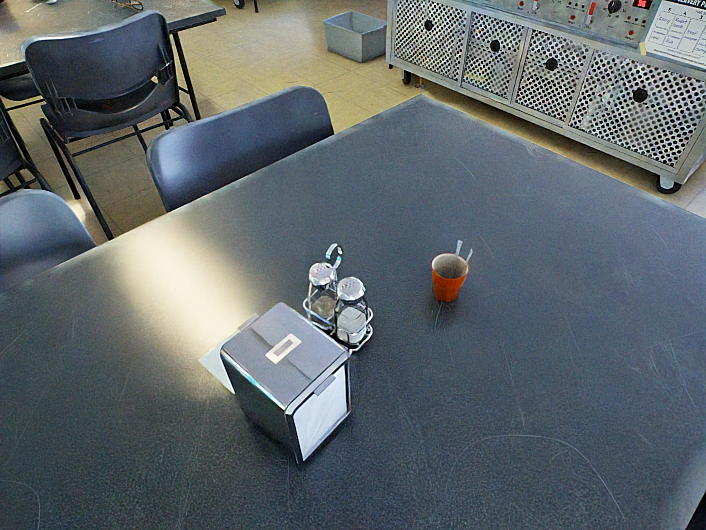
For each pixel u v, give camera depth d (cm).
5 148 142.9
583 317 70.9
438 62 281.6
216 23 376.9
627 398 61.4
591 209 89.1
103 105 183.2
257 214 89.1
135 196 215.4
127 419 60.1
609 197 91.6
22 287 76.4
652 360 65.4
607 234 84.0
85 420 60.0
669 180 206.7
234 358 49.6
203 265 79.6
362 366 65.3
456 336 68.7
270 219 88.0
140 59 156.8
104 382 63.9
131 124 173.6
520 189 93.8
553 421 59.3
